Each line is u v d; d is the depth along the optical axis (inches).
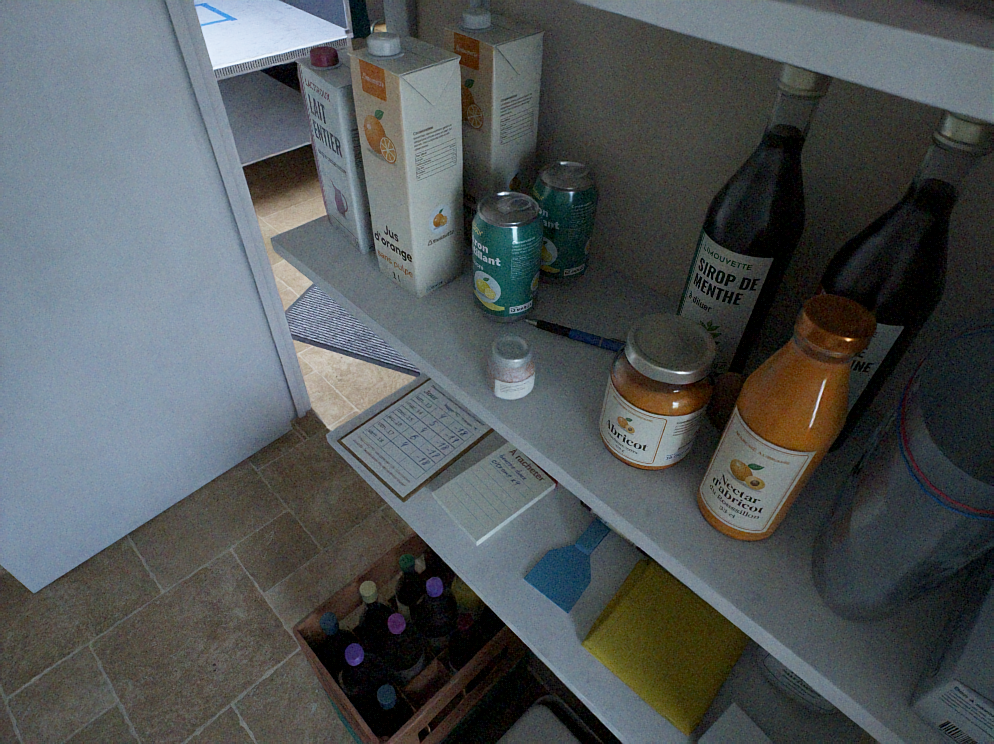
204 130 59.76
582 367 22.40
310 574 73.00
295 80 181.65
